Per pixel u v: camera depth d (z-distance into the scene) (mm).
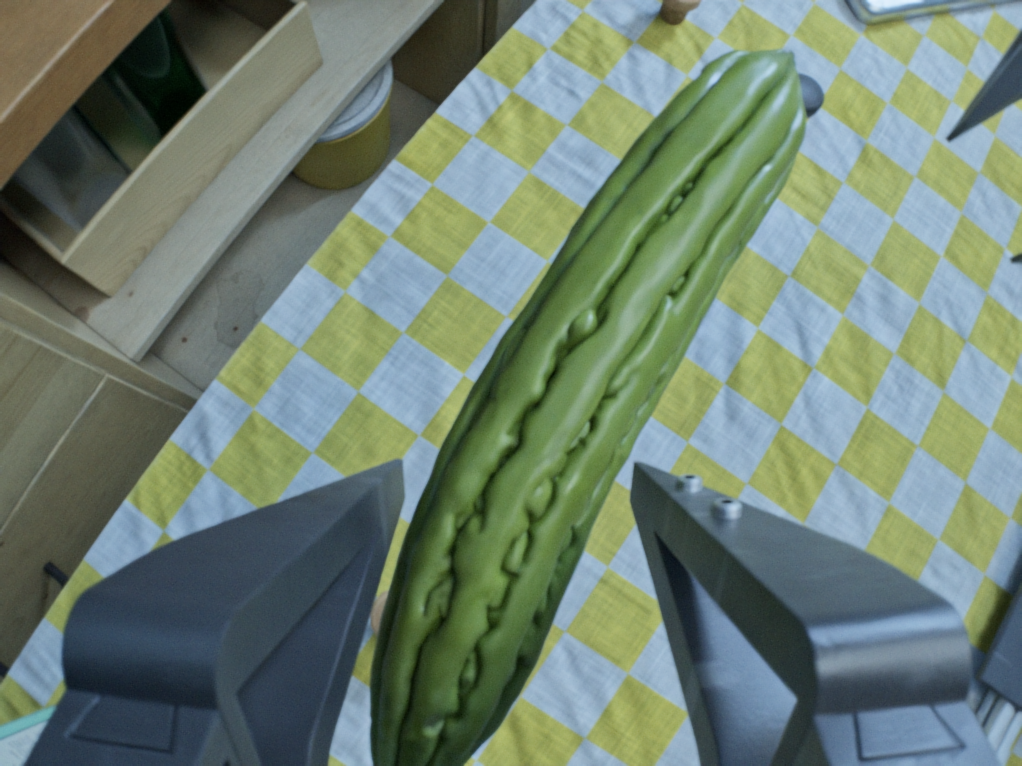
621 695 351
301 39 659
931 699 68
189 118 593
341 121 872
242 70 612
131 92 690
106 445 611
